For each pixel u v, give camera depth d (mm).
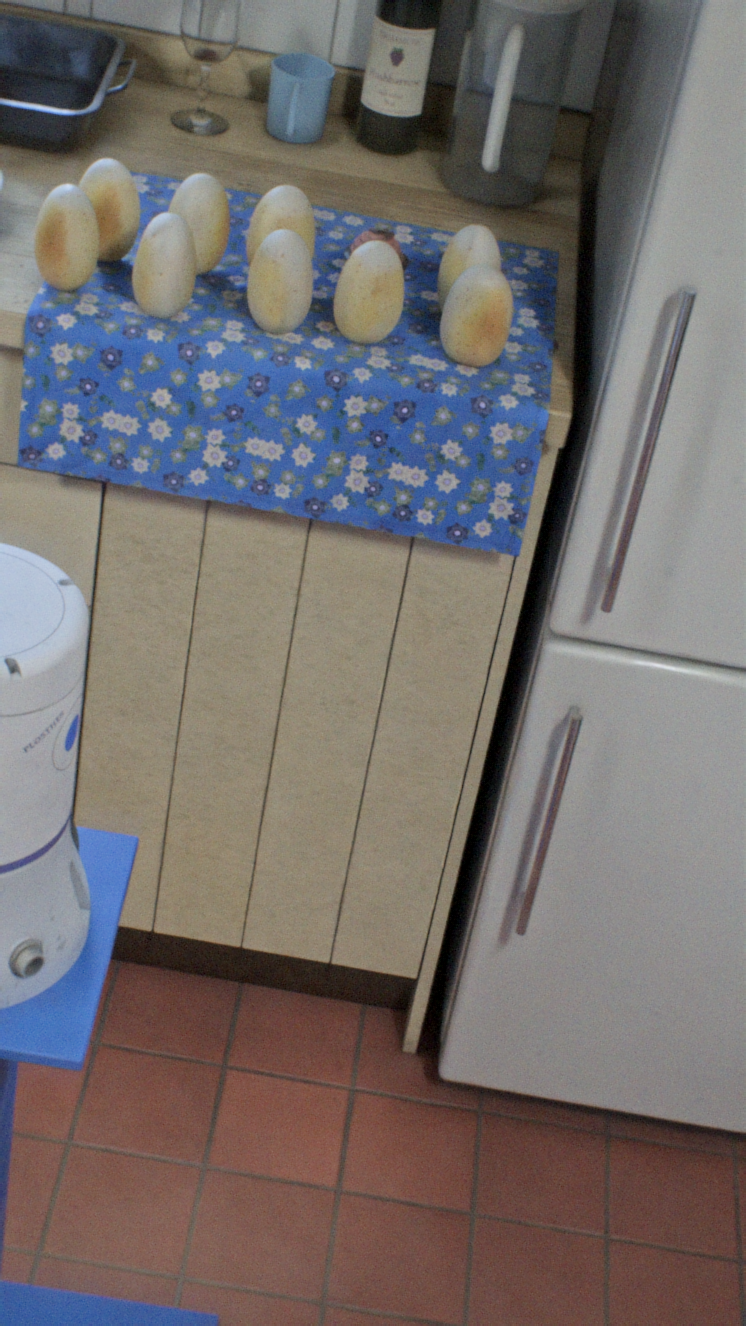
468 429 2035
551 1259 2369
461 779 2332
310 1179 2405
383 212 2318
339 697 2283
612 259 2147
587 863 2287
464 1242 2368
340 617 2223
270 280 2005
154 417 2058
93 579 2224
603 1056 2450
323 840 2399
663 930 2332
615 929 2337
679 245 1873
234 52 2475
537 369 2085
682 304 1859
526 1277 2344
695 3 1818
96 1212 2322
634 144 2135
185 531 2179
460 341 2032
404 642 2234
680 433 1980
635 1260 2386
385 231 2135
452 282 2087
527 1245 2379
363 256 2010
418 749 2314
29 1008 1523
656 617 2099
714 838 2252
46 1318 2191
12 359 2082
